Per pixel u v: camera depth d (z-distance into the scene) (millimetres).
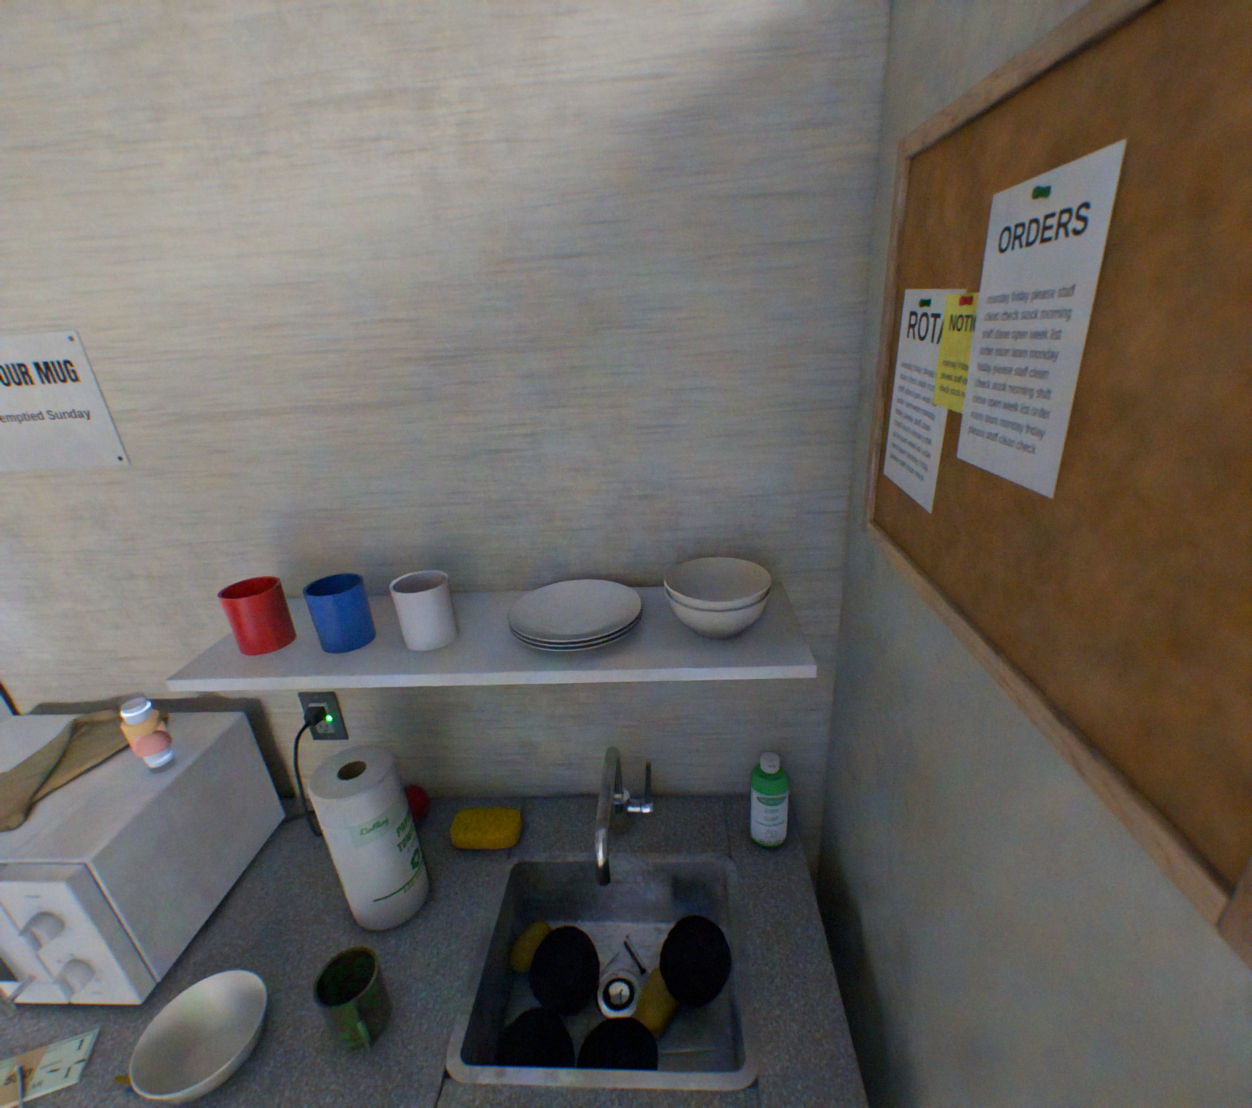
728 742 1151
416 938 945
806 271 820
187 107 783
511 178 795
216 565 1055
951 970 636
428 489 977
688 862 1046
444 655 852
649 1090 742
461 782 1229
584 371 889
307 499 996
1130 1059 379
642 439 925
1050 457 412
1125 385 343
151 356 915
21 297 890
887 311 690
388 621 962
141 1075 748
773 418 902
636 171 784
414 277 850
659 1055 912
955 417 550
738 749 1157
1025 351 436
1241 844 282
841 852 1072
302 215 826
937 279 577
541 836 1116
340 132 785
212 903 995
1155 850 324
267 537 1028
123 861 841
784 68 733
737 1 710
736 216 799
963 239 524
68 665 1162
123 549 1052
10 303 894
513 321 867
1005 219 456
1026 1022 496
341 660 857
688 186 788
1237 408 276
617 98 754
